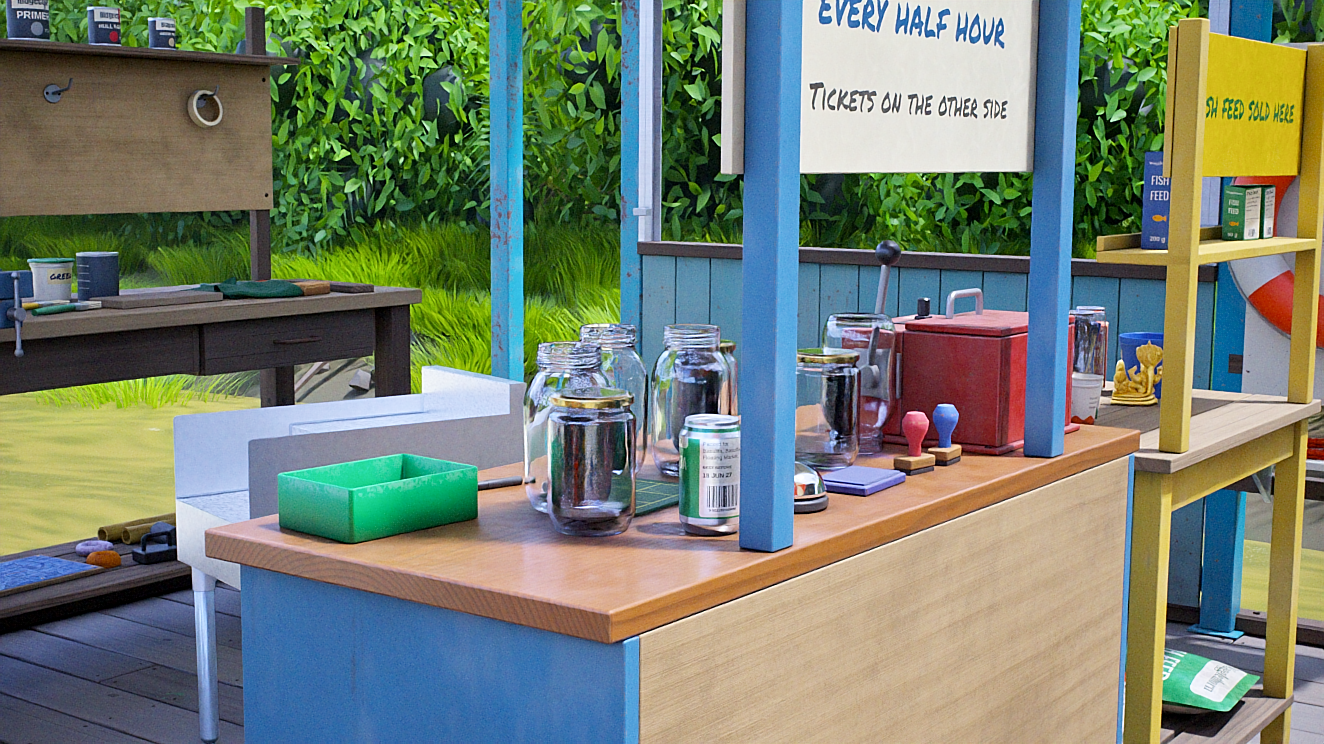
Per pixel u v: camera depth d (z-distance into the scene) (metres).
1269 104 2.879
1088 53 10.089
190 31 15.598
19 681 3.972
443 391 3.693
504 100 5.663
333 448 3.254
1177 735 3.028
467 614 1.551
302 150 14.022
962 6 1.948
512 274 5.751
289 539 1.684
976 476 2.042
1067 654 2.251
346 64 13.507
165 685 3.948
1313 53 3.019
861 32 1.769
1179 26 2.495
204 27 13.072
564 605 1.455
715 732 1.573
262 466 3.169
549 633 1.495
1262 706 3.150
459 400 3.642
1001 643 2.076
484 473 2.040
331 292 4.450
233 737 3.598
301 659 1.691
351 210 13.556
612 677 1.458
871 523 1.784
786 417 1.637
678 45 11.895
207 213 15.796
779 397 1.623
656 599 1.479
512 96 5.675
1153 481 2.554
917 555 1.874
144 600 4.697
